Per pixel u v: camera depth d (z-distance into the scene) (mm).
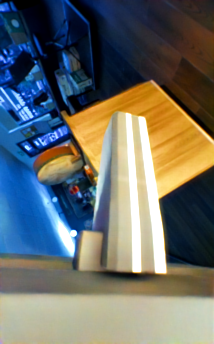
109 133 63
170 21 896
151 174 50
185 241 2210
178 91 1081
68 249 6710
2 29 3044
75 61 2188
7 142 5642
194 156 893
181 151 907
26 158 6933
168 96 1068
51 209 7454
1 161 4866
